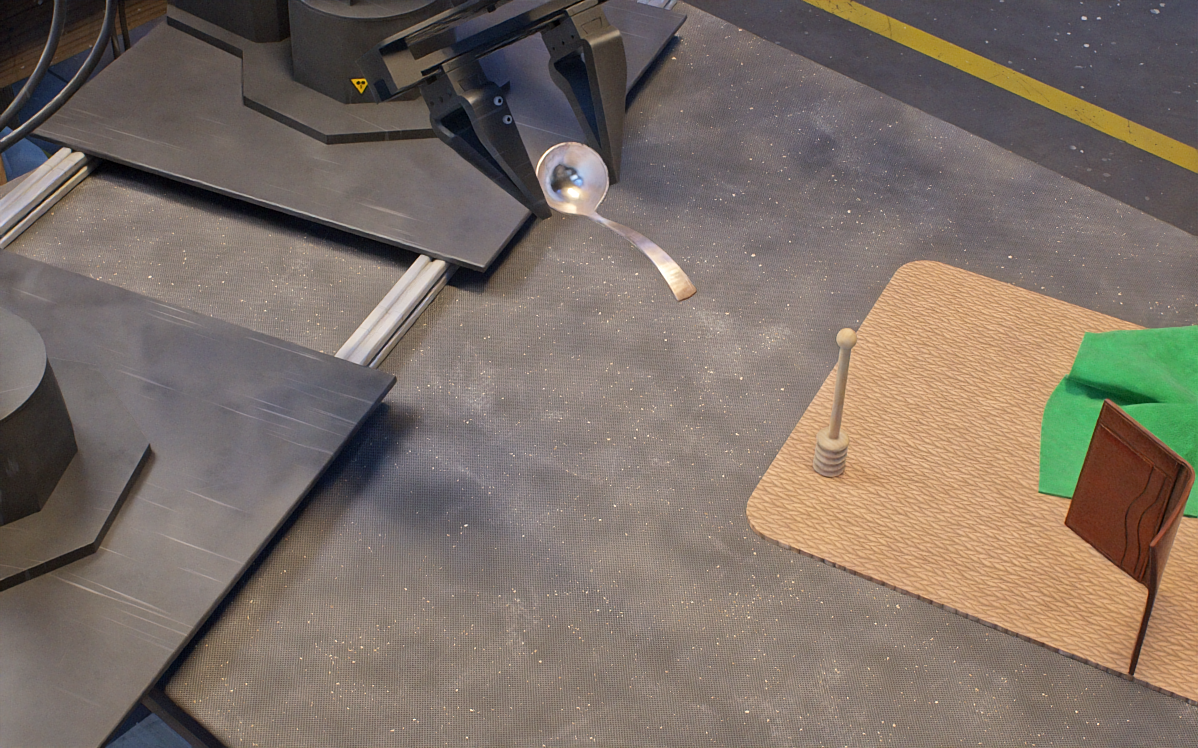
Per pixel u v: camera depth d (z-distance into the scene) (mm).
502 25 920
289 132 1366
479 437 1160
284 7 1432
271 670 1013
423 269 1260
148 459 1098
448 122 941
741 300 1271
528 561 1080
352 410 1136
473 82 908
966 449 1157
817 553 1086
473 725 988
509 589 1063
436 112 932
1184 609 1060
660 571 1077
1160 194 2769
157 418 1126
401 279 1246
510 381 1201
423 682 1010
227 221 1324
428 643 1031
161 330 1189
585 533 1099
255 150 1347
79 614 1005
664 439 1163
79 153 1348
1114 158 2839
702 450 1156
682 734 988
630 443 1159
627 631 1041
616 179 957
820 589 1070
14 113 933
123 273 1276
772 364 1221
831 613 1056
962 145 1424
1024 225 1347
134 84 1409
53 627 998
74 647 988
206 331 1190
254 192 1307
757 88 1479
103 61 2972
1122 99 2968
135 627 999
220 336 1186
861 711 1003
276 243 1306
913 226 1342
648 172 1385
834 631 1046
